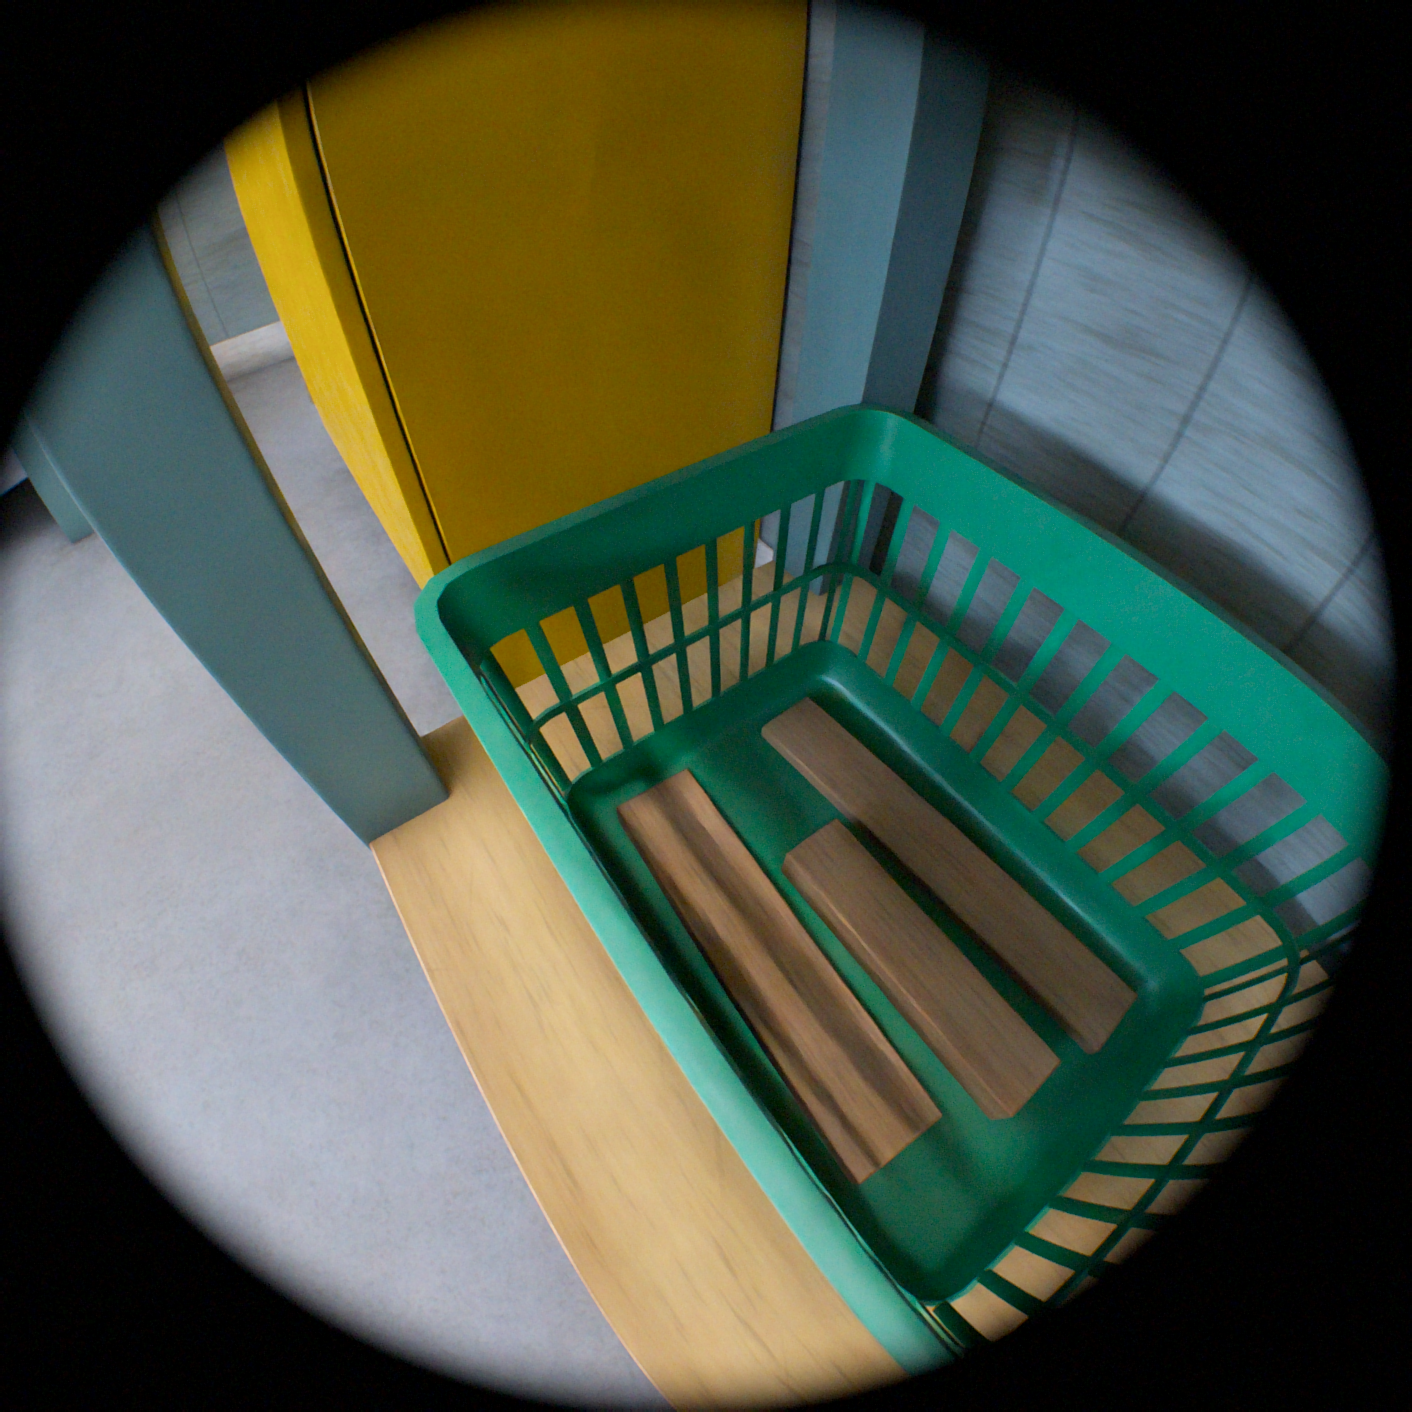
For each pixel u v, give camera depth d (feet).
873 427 1.246
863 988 1.223
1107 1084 1.071
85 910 1.943
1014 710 1.257
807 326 1.448
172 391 0.660
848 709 1.645
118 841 2.116
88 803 2.212
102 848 2.096
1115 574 0.984
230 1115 1.589
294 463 3.655
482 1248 1.429
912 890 1.346
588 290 1.529
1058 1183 0.905
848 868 1.278
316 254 1.140
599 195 1.376
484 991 1.236
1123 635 1.009
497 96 1.110
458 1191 1.512
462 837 1.446
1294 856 1.315
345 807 1.312
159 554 0.770
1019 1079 1.024
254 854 2.102
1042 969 1.195
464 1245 1.431
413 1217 1.466
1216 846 1.509
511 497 1.815
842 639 1.818
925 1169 1.022
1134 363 1.184
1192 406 1.127
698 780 1.519
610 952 0.598
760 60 1.326
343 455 2.951
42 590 3.024
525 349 1.542
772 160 1.545
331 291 1.203
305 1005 1.798
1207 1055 0.899
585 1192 1.021
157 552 0.767
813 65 1.385
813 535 1.369
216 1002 1.788
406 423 1.490
